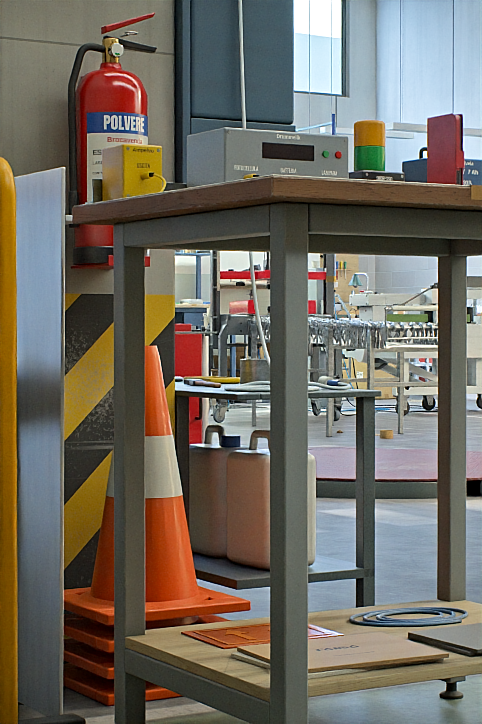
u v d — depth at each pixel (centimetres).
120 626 263.2
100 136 314.2
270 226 221.6
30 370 284.0
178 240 244.7
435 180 271.7
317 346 1223.4
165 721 279.9
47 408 277.7
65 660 306.6
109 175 259.1
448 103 1935.8
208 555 352.7
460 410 296.0
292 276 219.2
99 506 332.3
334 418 1188.8
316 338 1032.9
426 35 1971.7
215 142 260.8
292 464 219.8
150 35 336.2
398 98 2022.8
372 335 975.7
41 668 280.3
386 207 227.0
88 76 316.8
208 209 233.4
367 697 298.1
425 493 647.6
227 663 241.2
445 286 295.5
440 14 1947.3
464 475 296.7
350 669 234.2
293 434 219.8
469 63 1900.6
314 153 266.9
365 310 1264.1
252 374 358.7
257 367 358.5
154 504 303.4
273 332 221.2
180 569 304.5
